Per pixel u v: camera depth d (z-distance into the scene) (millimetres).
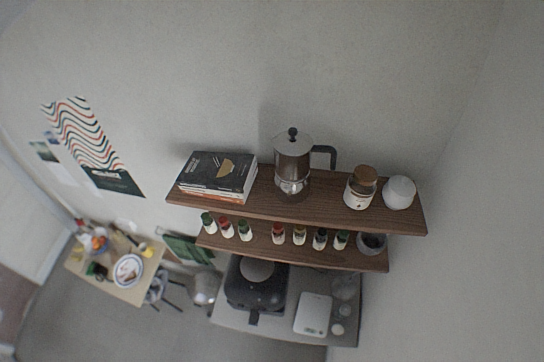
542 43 150
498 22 233
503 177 275
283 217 546
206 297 1487
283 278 865
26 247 1677
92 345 1476
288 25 375
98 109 628
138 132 683
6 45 412
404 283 623
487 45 279
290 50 415
